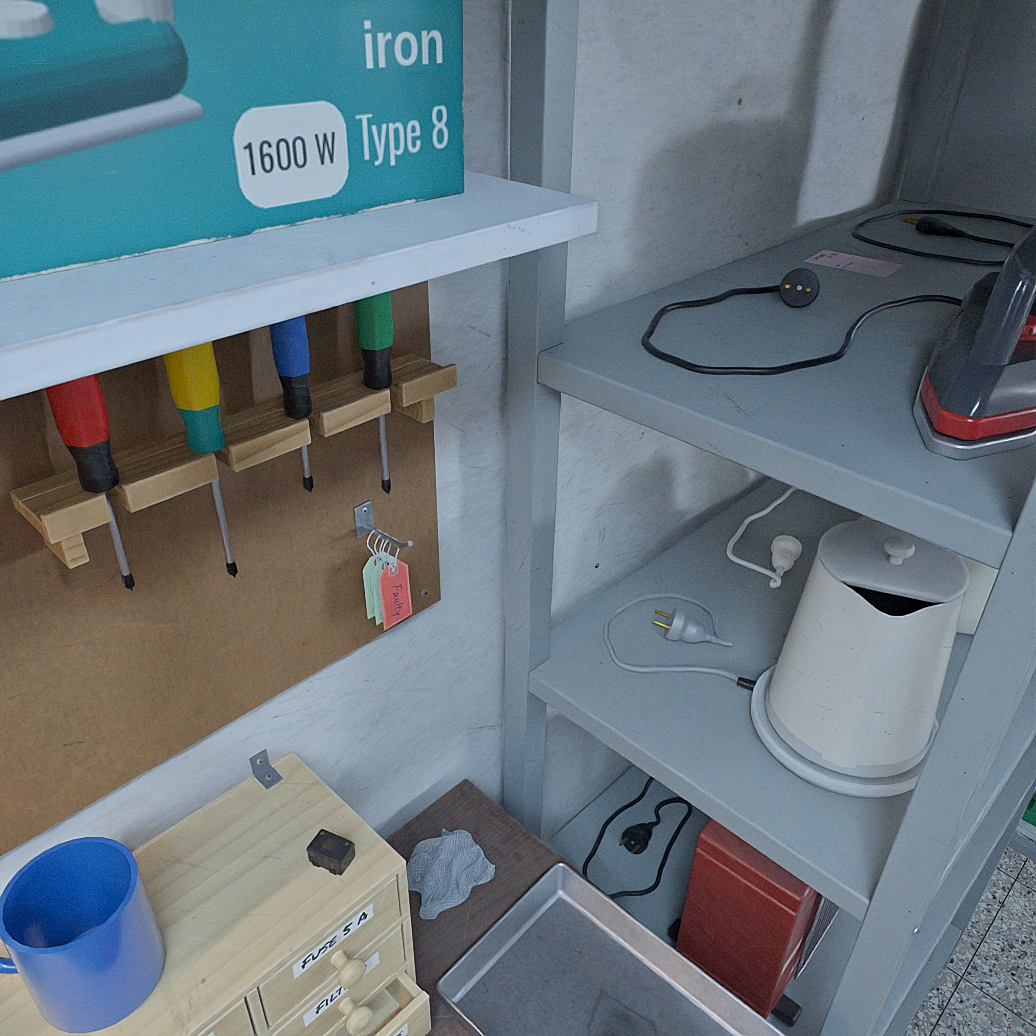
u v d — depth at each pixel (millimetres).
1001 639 538
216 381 519
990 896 1845
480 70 643
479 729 1004
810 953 1017
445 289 702
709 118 868
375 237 365
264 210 364
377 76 375
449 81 402
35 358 266
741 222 988
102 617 577
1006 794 1286
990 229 1094
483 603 912
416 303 667
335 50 358
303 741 791
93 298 296
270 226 369
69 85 297
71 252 319
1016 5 1142
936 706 781
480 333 751
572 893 850
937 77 1135
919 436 613
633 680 917
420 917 839
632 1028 752
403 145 398
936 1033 1607
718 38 830
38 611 542
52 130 299
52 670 565
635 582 1061
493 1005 766
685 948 1024
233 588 647
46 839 630
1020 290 560
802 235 1105
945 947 1611
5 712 553
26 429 495
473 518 844
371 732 859
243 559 643
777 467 607
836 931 1100
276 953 600
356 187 390
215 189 346
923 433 607
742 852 905
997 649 542
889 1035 1477
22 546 519
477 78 644
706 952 1000
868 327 794
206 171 341
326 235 366
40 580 535
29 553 524
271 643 696
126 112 313
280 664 712
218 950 601
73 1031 548
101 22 296
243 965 592
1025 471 573
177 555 600
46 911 572
